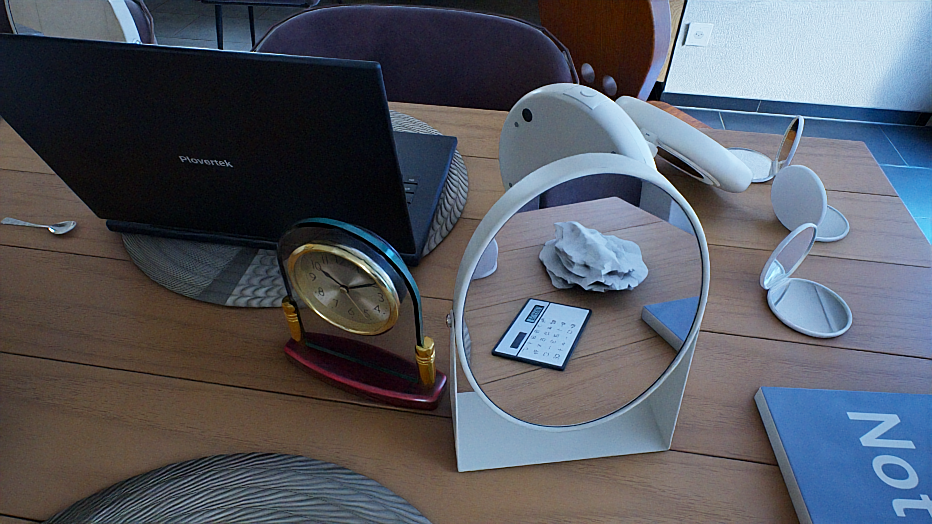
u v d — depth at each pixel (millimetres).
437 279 542
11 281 536
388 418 433
